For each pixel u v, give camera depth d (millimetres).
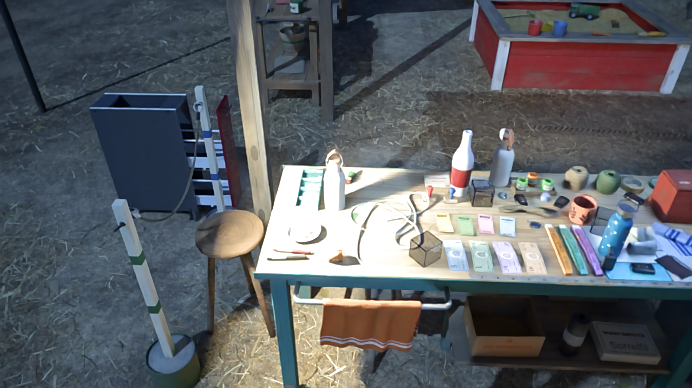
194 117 4255
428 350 2320
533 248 1730
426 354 2302
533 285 1609
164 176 2907
